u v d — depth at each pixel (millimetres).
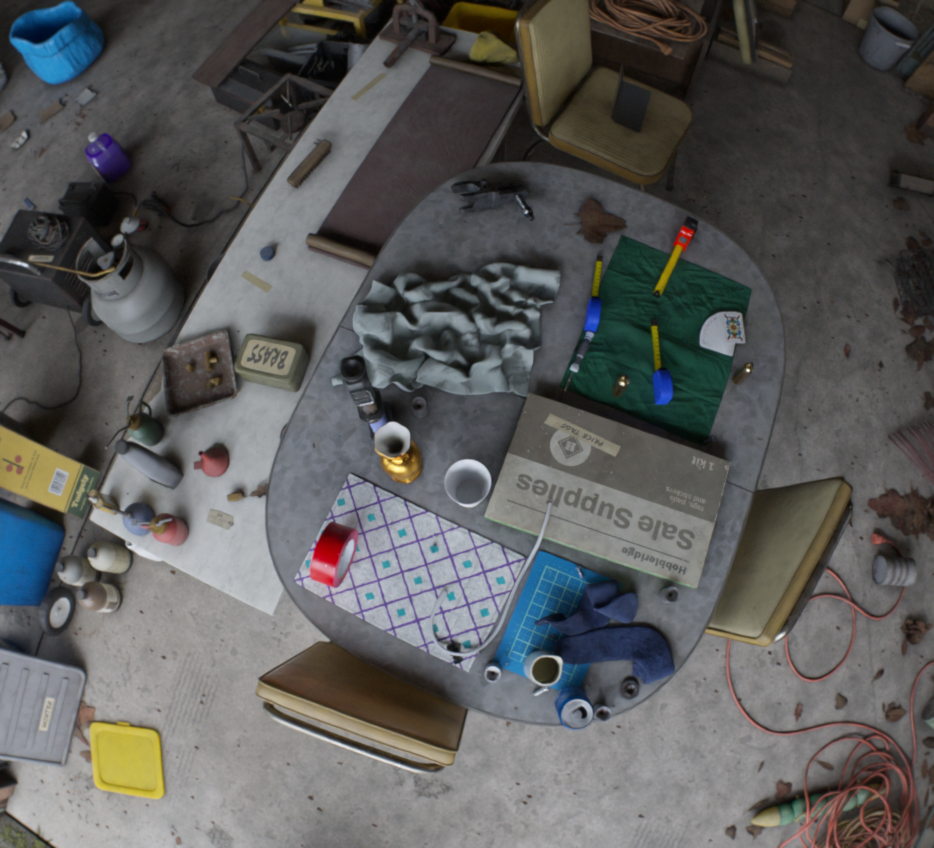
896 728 1838
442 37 2027
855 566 1997
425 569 1250
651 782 1818
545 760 1841
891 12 2501
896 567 1897
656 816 1786
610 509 1255
